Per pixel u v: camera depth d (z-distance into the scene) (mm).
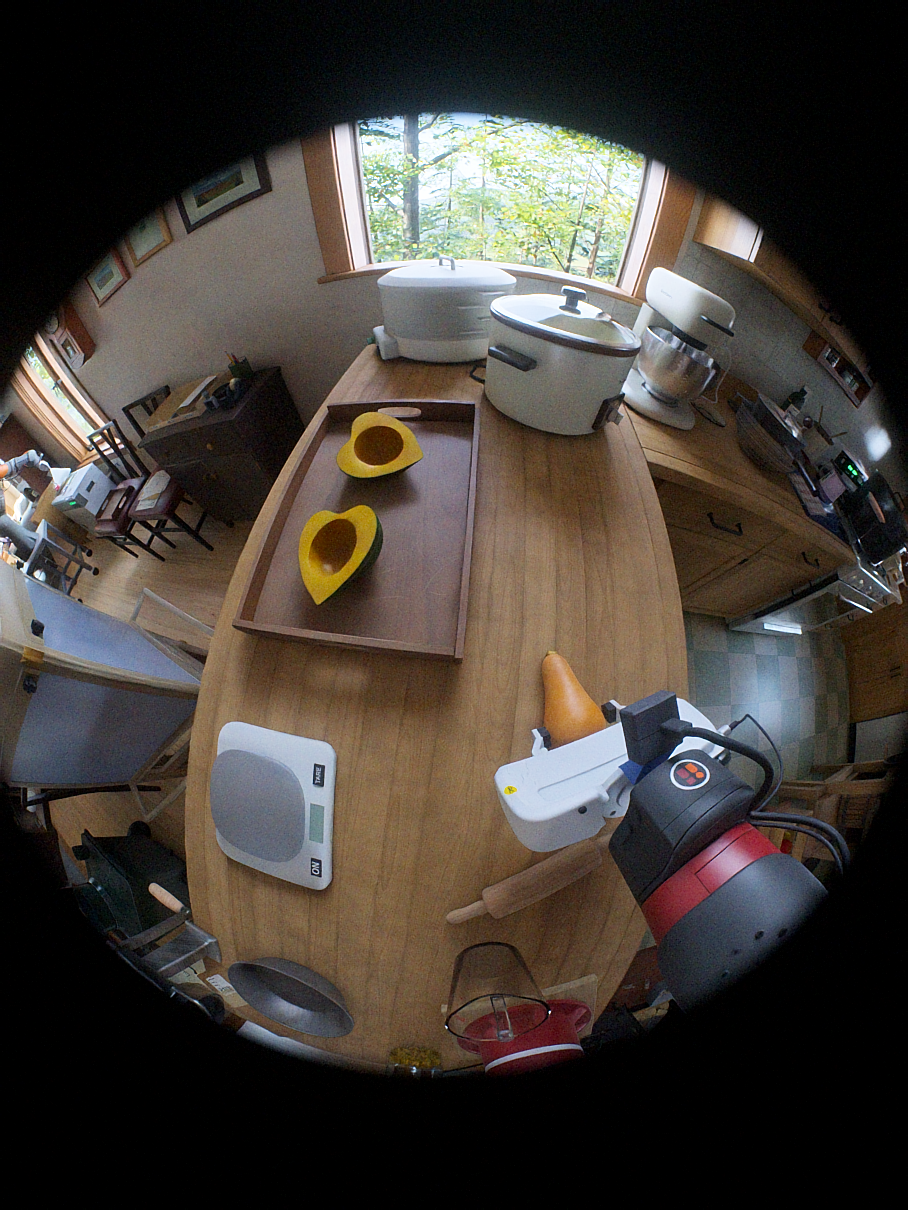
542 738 257
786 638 1203
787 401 478
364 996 155
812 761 851
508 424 496
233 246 351
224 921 189
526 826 162
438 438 470
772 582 778
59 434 826
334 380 966
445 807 282
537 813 160
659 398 503
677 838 83
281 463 1084
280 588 372
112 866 367
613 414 421
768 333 336
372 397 538
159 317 494
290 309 648
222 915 194
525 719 317
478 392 538
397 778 295
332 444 474
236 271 449
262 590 372
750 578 804
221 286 485
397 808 281
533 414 443
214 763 265
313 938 200
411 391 542
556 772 199
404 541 394
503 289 414
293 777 267
